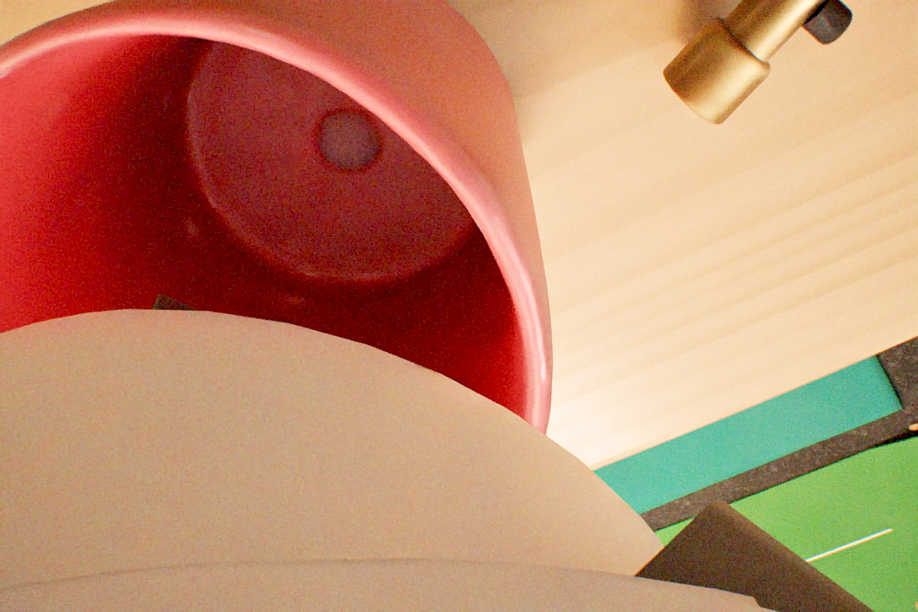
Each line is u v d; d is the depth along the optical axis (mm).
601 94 219
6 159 164
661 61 214
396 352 222
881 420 1299
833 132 215
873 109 211
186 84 222
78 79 166
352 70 124
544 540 58
